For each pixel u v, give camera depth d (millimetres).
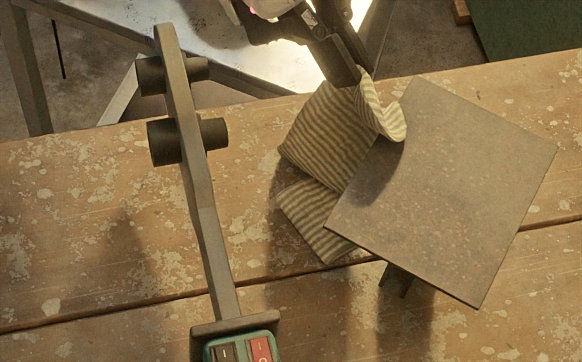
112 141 853
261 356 629
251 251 816
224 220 827
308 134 783
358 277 814
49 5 1064
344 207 690
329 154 797
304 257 818
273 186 846
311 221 822
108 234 812
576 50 942
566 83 923
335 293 805
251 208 835
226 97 1535
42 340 766
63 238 807
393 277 816
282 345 781
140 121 865
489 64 926
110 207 824
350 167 803
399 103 735
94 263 800
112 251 806
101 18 1048
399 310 803
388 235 683
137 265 802
